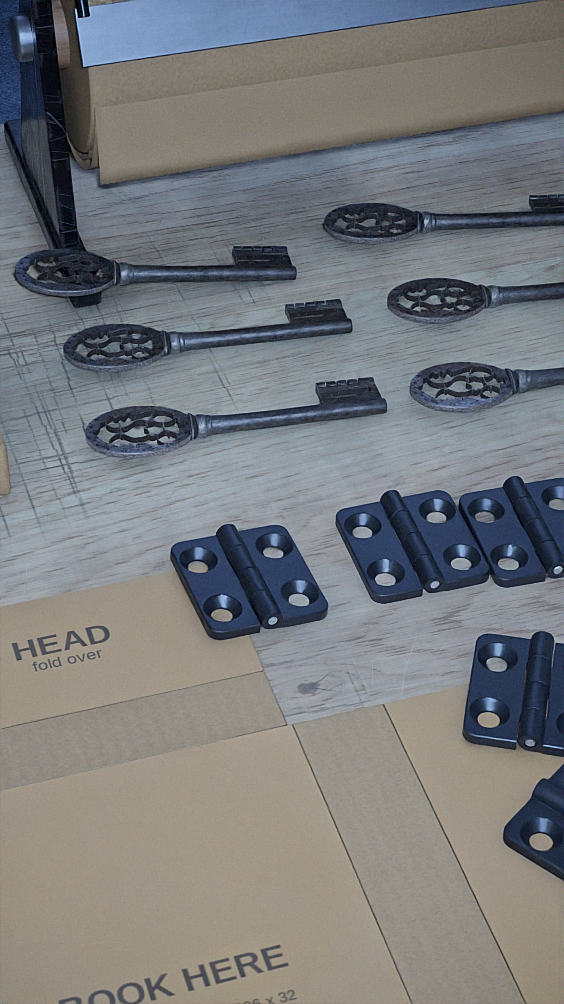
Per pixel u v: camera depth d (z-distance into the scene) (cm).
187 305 107.1
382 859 80.1
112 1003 75.1
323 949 77.0
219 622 88.8
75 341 103.4
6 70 295.1
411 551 92.3
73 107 106.4
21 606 90.1
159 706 85.9
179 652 88.2
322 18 102.2
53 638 88.7
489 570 92.0
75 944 77.0
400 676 87.8
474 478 97.3
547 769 83.7
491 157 118.1
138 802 82.1
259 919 77.9
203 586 90.4
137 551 93.3
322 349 104.5
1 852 80.1
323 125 106.4
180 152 104.7
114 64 100.8
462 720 85.6
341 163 117.3
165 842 80.6
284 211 113.7
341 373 103.1
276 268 108.2
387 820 81.6
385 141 119.1
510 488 95.5
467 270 109.8
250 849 80.4
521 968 76.5
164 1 99.9
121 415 99.3
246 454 98.4
